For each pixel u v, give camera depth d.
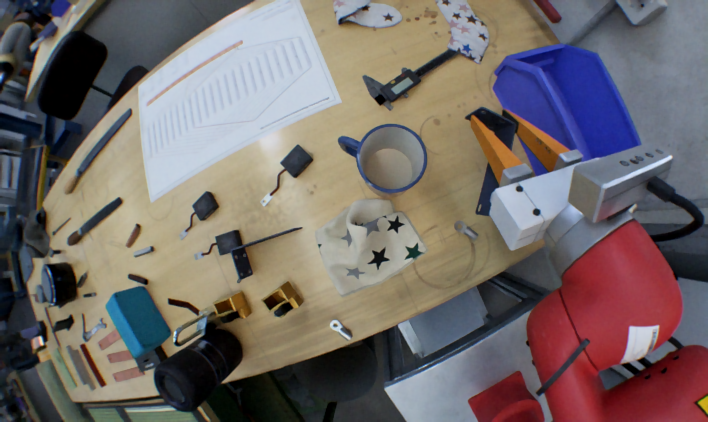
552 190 0.179
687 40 0.158
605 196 0.102
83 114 1.255
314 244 0.385
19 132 0.649
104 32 0.598
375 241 0.362
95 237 0.385
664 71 0.240
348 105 0.390
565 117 0.263
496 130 0.290
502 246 0.385
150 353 0.355
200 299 0.383
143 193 0.387
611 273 0.119
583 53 0.286
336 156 0.388
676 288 0.087
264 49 0.392
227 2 0.962
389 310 0.383
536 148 0.236
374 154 0.382
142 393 0.377
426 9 0.394
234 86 0.391
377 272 0.378
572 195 0.125
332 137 0.389
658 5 0.158
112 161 0.389
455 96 0.390
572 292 0.144
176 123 0.390
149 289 0.383
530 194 0.181
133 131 0.390
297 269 0.385
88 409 0.412
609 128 0.312
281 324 0.383
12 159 0.894
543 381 0.133
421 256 0.385
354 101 0.390
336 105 0.390
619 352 0.102
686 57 0.178
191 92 0.391
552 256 0.169
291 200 0.387
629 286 0.107
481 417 0.401
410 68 0.391
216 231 0.386
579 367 0.117
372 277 0.380
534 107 0.314
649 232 0.415
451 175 0.387
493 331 0.450
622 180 0.099
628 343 0.098
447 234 0.386
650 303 0.093
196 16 0.927
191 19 0.924
